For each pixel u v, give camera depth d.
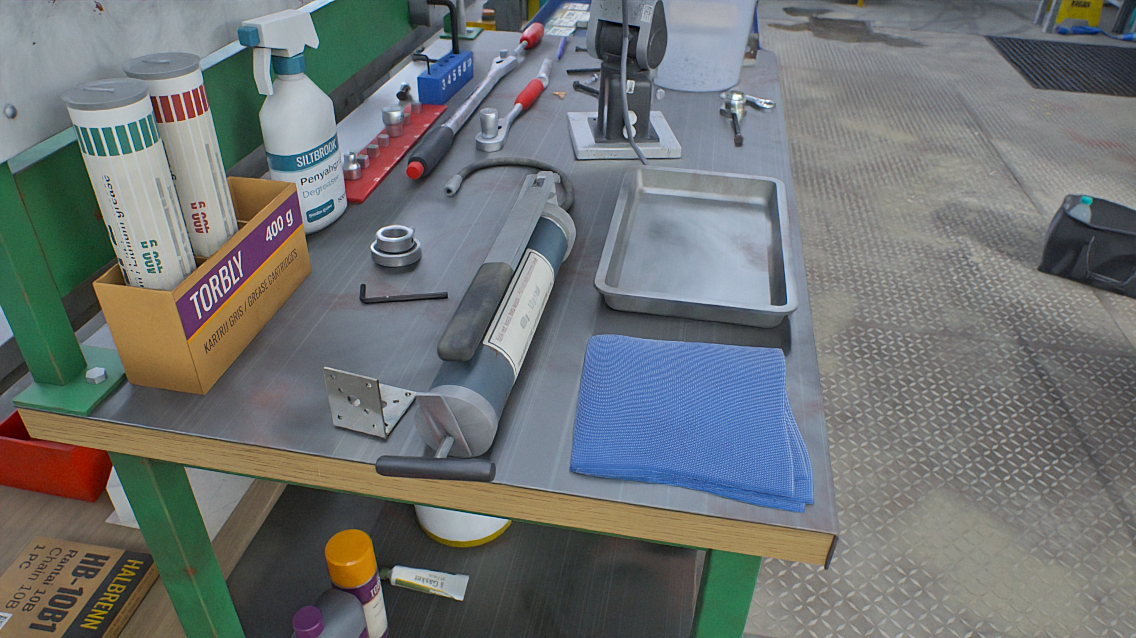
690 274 0.815
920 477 1.772
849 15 5.377
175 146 0.606
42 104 0.563
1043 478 1.775
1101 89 4.174
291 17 0.774
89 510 1.360
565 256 0.808
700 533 0.566
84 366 0.662
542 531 1.365
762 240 0.879
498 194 0.966
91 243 0.656
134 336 0.621
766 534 0.554
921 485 1.752
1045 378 2.080
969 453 1.840
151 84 0.578
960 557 1.586
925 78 4.242
